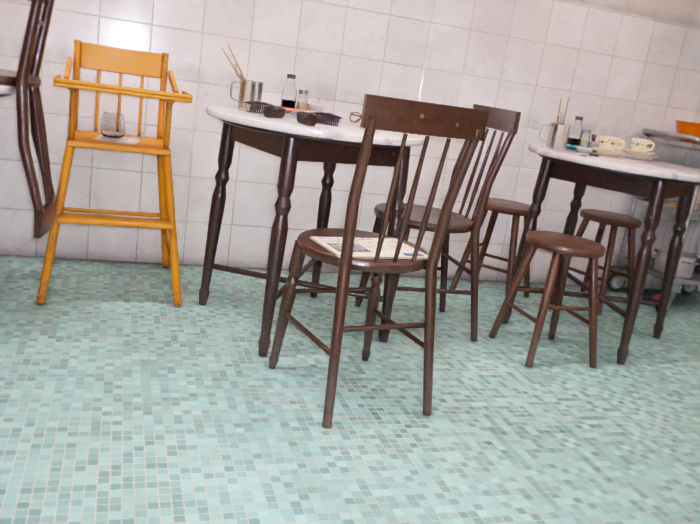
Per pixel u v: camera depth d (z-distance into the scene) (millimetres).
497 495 1682
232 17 2898
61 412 1761
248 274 2600
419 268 1955
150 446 1670
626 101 3578
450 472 1752
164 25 2829
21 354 2041
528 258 2650
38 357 2038
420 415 2033
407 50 3159
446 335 2730
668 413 2307
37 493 1440
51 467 1532
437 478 1716
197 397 1942
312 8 2983
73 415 1755
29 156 2044
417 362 2420
